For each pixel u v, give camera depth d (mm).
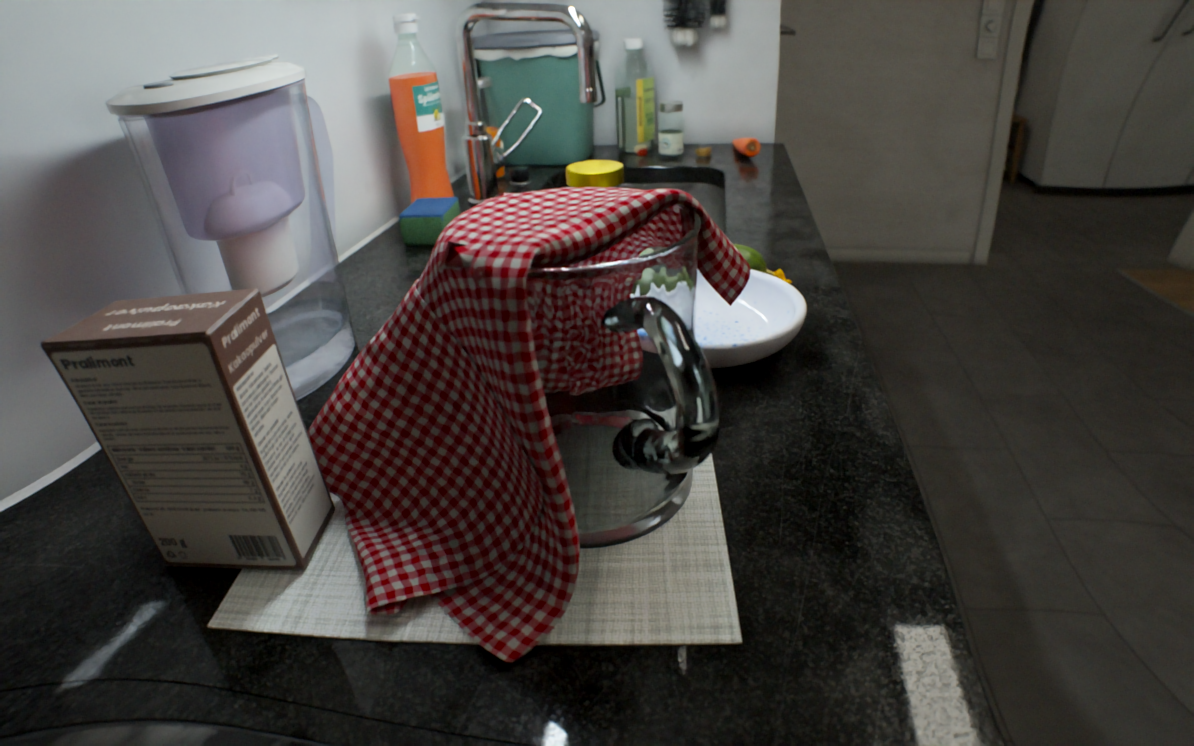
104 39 472
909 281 2919
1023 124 4129
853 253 3138
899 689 281
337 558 369
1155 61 3654
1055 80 3812
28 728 291
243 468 324
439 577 344
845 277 2989
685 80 1298
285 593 346
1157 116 3769
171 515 342
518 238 303
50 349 294
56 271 439
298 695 291
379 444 385
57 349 294
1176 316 2509
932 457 1826
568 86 1147
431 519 382
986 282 2879
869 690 283
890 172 2948
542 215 341
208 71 427
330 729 275
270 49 656
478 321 307
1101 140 3861
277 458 341
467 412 358
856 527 375
